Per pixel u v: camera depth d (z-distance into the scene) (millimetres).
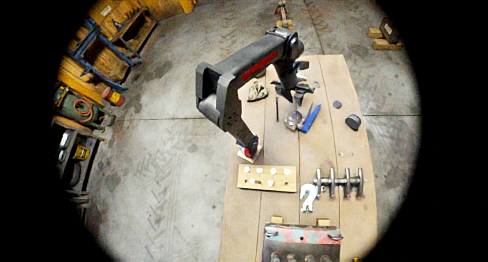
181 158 1619
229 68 250
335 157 532
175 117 1891
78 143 1928
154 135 1867
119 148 1967
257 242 491
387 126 1163
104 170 1884
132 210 1503
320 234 375
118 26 2491
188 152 1627
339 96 626
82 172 1793
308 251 363
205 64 257
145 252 1259
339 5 2036
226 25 2497
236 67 251
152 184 1579
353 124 526
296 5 2280
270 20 2245
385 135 1140
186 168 1553
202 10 3077
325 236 368
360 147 517
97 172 1913
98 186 1796
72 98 1698
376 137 1162
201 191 1408
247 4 2674
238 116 302
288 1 2393
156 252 1239
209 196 1368
